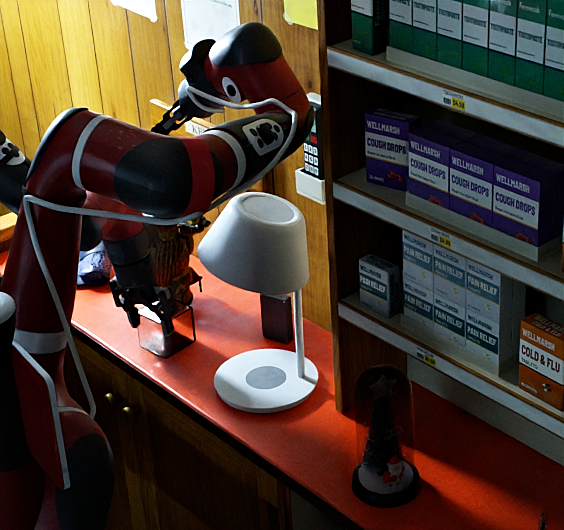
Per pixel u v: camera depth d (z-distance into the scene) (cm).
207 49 212.1
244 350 245.9
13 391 158.8
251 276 214.0
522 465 211.4
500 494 205.4
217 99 209.1
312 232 243.4
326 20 192.2
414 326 204.7
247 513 234.3
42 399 152.1
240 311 258.5
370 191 200.5
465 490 206.7
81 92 293.9
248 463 226.5
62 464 155.8
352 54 190.1
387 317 209.2
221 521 243.5
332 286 214.6
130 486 269.2
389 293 207.0
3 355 155.9
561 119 165.5
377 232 215.9
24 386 155.9
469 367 195.9
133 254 232.5
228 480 235.6
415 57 182.8
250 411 227.5
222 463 235.1
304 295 253.0
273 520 226.3
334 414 226.3
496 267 182.1
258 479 225.6
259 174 185.4
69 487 158.2
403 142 195.7
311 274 248.6
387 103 207.0
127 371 246.4
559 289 174.1
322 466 213.9
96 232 218.6
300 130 198.1
